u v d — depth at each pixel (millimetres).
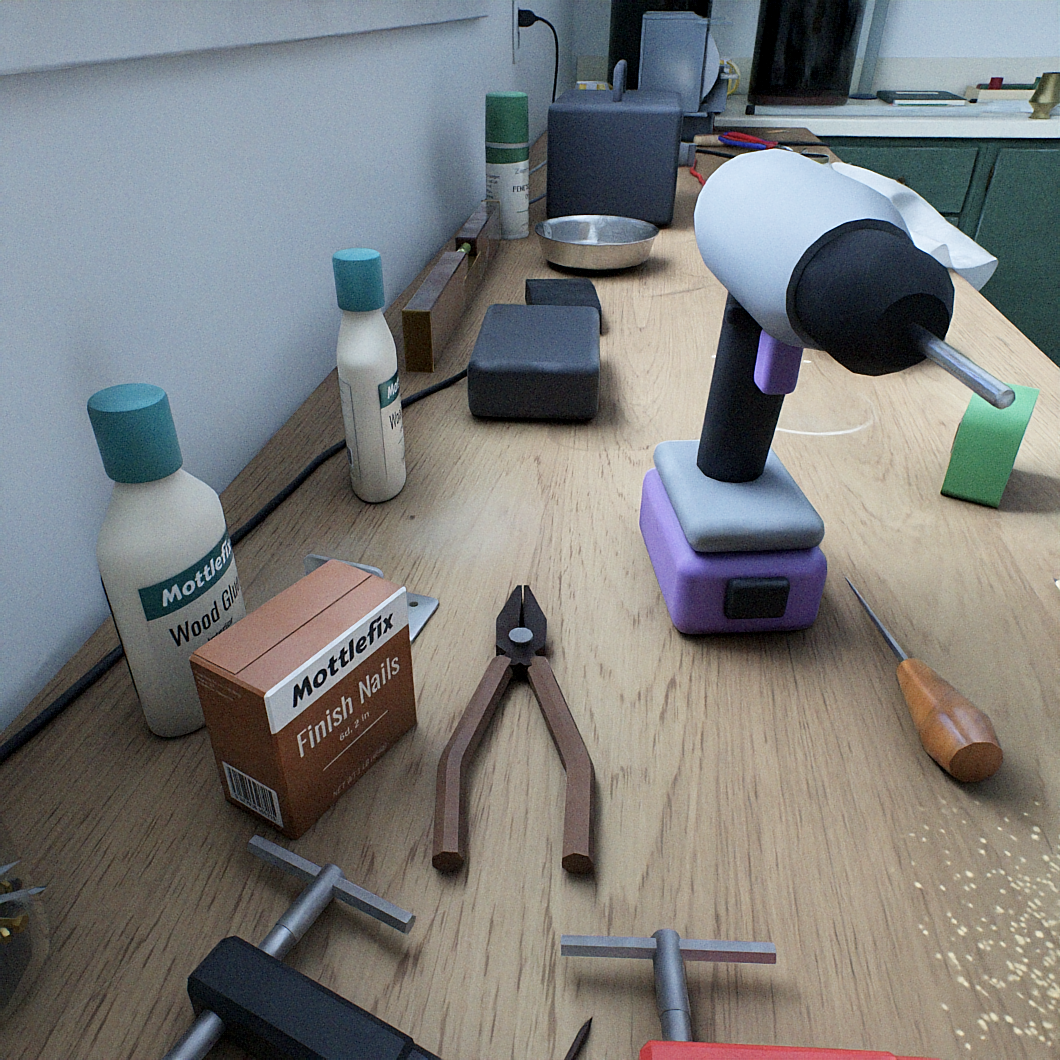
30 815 343
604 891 314
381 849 329
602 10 2623
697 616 427
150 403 316
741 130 2090
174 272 517
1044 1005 283
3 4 355
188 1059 252
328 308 772
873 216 296
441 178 1150
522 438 636
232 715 311
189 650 359
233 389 602
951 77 2582
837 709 396
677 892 314
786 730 384
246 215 603
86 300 438
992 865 327
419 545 511
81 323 436
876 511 549
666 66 1783
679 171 1608
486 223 1002
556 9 2225
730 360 400
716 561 416
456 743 359
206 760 367
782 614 421
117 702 396
